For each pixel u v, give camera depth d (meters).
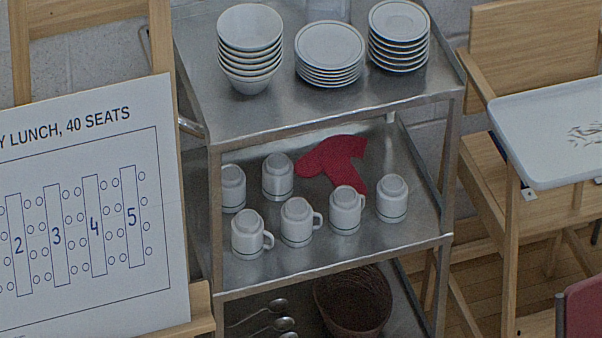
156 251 2.949
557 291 4.000
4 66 3.341
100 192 2.877
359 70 3.174
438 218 3.426
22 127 2.790
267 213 3.442
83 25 3.338
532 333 3.418
